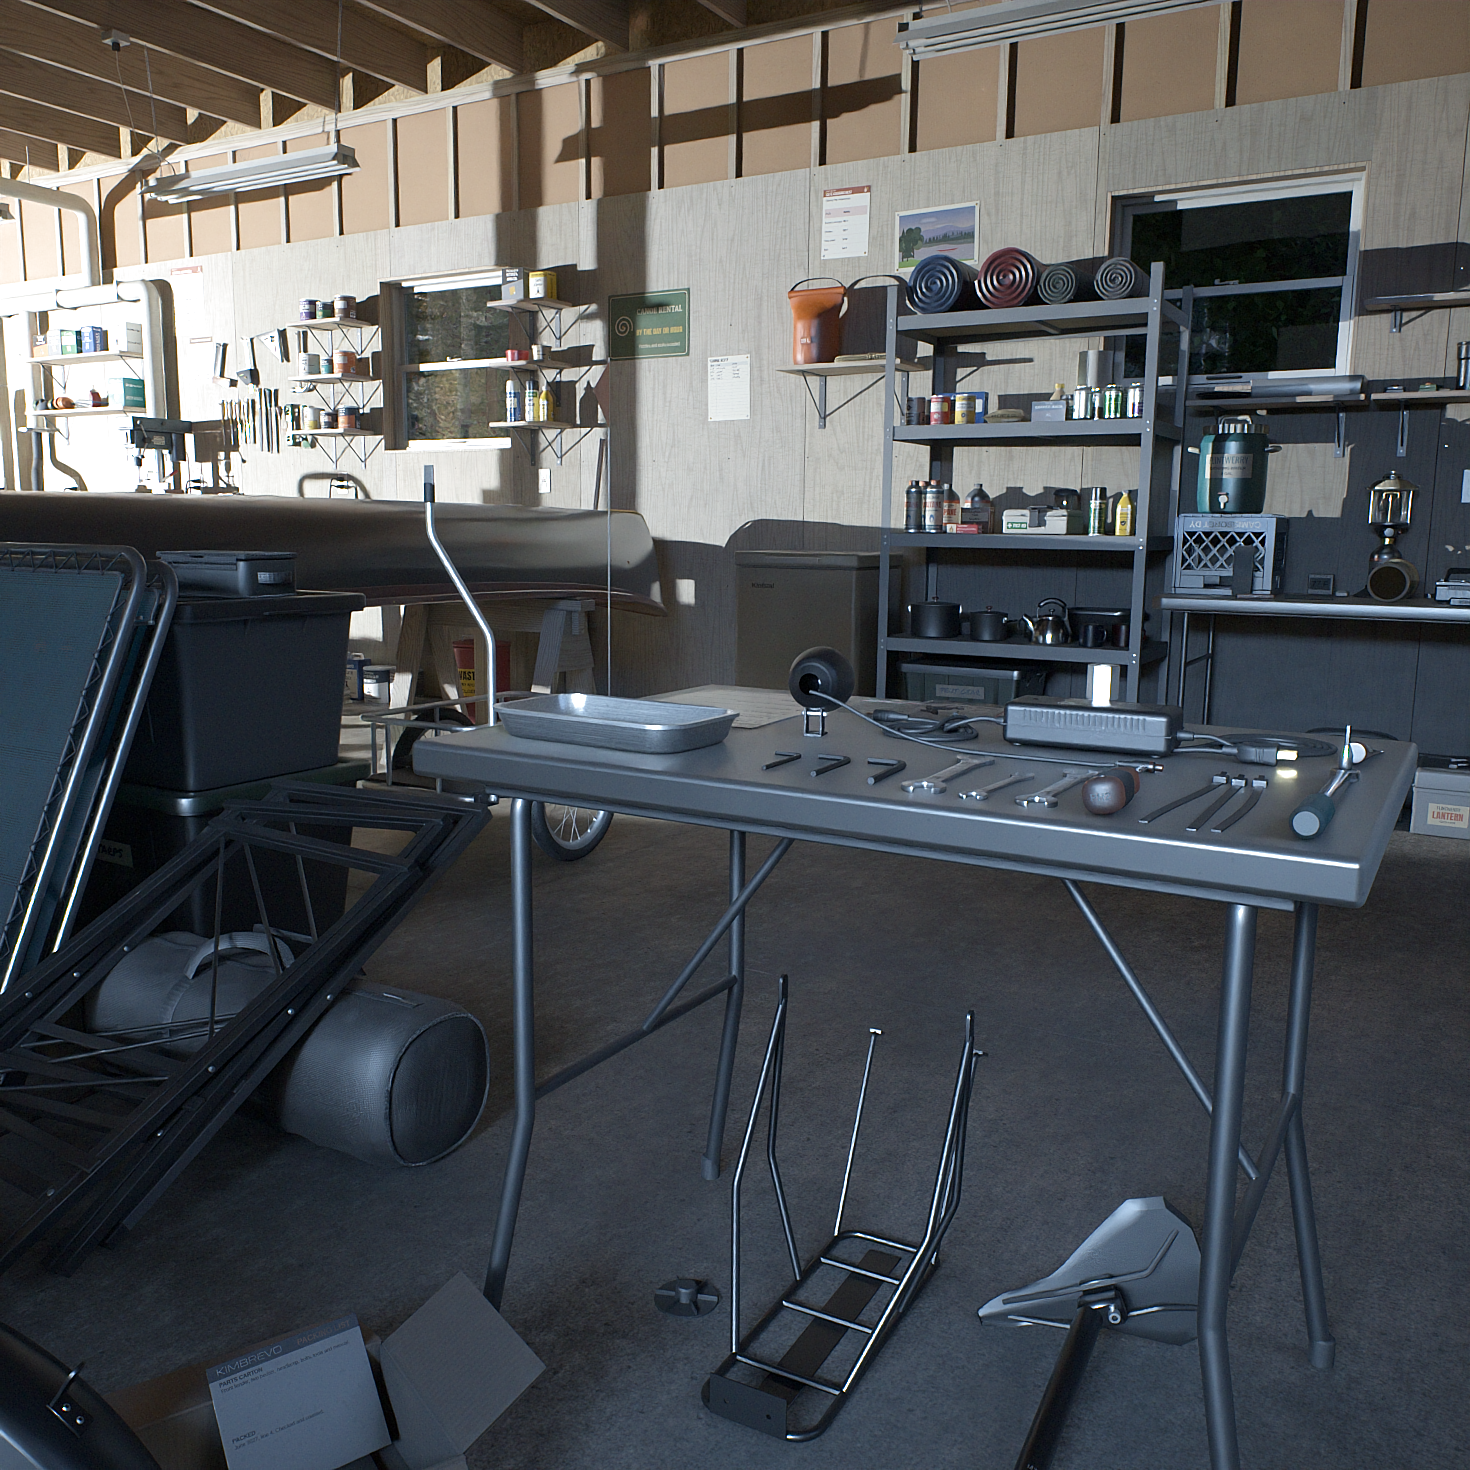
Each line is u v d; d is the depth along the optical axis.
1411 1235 1.768
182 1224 1.764
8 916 2.148
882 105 5.329
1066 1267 1.531
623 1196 1.850
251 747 2.548
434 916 3.153
